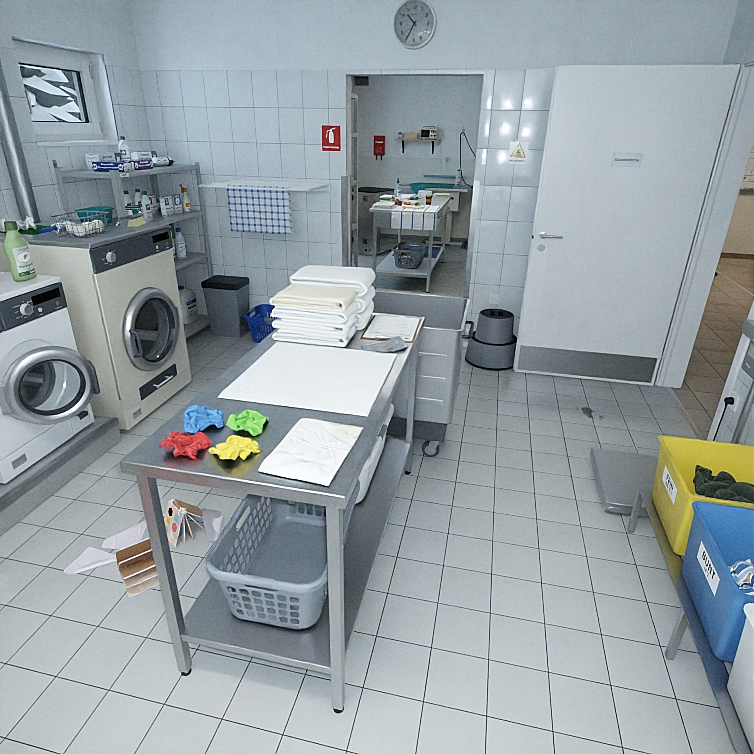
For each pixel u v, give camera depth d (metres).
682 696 1.738
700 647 1.633
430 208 5.876
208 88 4.111
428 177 8.487
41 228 3.056
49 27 3.325
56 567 2.198
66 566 2.204
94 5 3.657
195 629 1.707
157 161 3.995
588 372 3.937
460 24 3.573
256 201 3.978
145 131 4.313
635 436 3.234
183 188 4.294
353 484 1.340
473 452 3.042
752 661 1.376
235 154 4.278
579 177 3.414
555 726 1.643
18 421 2.461
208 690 1.729
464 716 1.666
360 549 2.046
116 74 3.929
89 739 1.585
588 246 3.574
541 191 3.498
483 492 2.705
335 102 3.949
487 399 3.649
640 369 3.841
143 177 4.351
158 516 1.490
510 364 4.106
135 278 3.069
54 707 1.670
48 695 1.705
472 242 4.149
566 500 2.657
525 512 2.568
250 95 4.063
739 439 2.497
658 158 3.273
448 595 2.100
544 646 1.899
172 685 1.742
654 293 3.605
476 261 4.206
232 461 1.390
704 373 4.112
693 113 3.139
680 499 1.951
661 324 3.679
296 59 3.888
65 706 1.673
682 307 3.630
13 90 3.131
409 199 6.582
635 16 3.349
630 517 2.434
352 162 8.652
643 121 3.211
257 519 2.193
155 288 3.225
